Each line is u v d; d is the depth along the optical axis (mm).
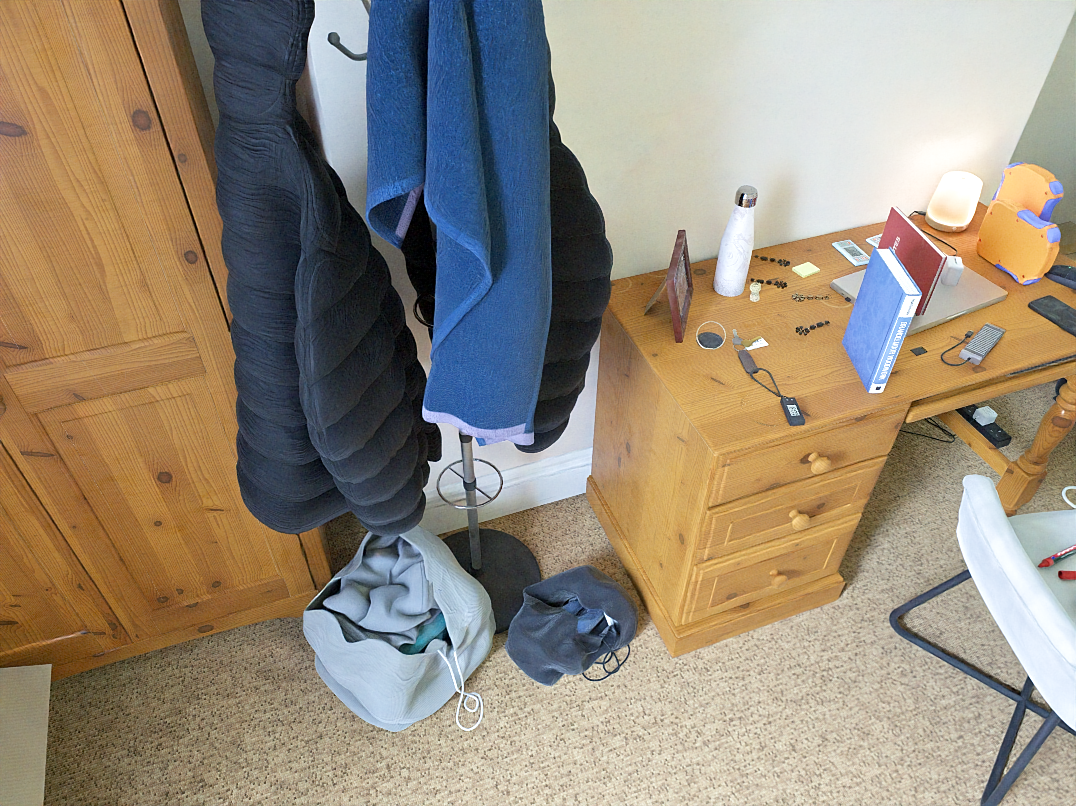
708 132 1705
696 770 1757
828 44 1667
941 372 1602
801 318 1737
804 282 1838
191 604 1869
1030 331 1698
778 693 1888
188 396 1495
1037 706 1841
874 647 1975
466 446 1753
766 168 1824
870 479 1739
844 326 1715
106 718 1852
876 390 1551
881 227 2016
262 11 933
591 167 1661
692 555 1722
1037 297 1789
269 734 1822
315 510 1412
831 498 1734
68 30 1065
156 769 1766
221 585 1871
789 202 1916
